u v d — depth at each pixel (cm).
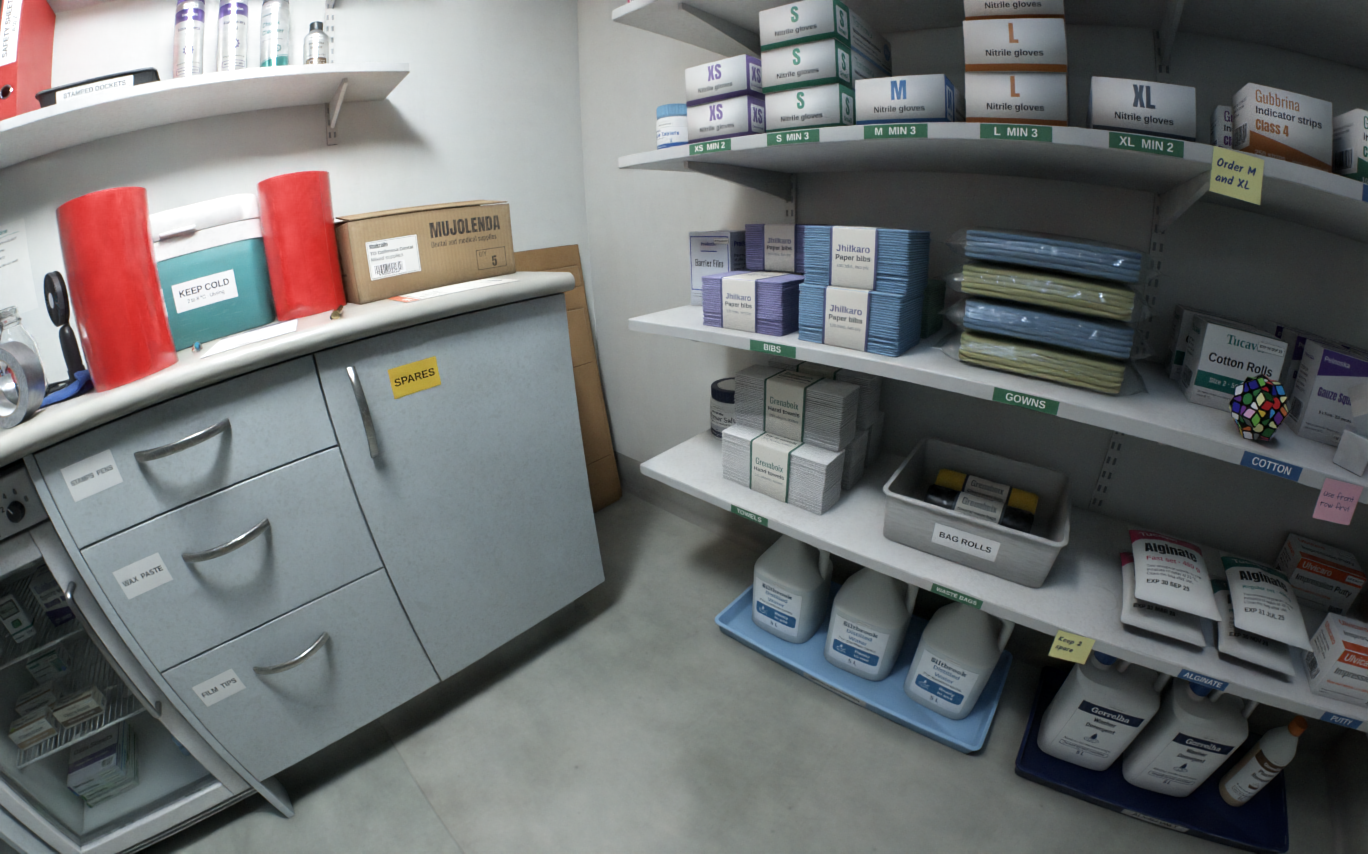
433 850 61.9
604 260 155.6
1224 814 44.1
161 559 43.8
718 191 118.5
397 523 74.6
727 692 100.6
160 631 43.4
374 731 82.4
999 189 76.4
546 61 125.3
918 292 68.7
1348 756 32.8
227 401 49.9
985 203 79.2
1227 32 35.0
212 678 50.0
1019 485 82.8
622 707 97.2
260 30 59.1
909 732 85.8
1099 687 63.6
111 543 37.6
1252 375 40.3
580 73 134.7
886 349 66.8
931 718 87.7
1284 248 43.3
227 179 73.4
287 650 60.7
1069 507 66.8
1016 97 42.4
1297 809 34.7
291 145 82.4
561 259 150.5
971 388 57.1
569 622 121.4
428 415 75.5
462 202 92.5
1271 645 36.8
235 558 53.2
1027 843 57.1
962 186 80.9
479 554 88.9
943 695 86.1
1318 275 39.8
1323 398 32.1
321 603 65.2
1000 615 62.4
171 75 54.1
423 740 84.6
